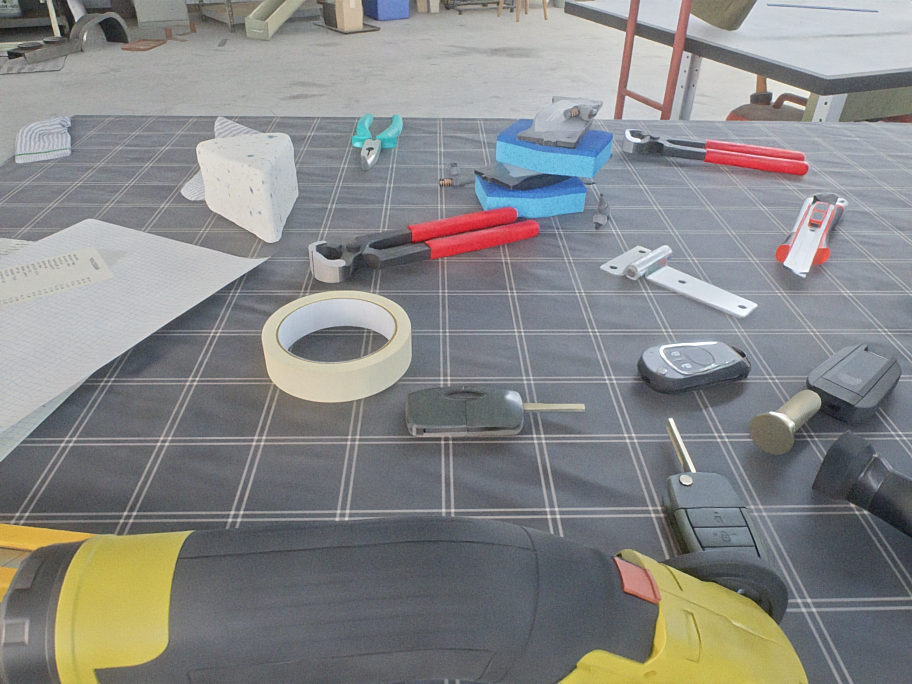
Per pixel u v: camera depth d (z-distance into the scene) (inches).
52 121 32.43
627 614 7.42
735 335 19.58
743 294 21.54
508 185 24.43
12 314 19.73
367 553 6.84
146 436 15.65
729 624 8.31
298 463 15.03
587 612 7.16
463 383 17.51
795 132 35.67
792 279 22.41
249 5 229.83
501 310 20.48
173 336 19.03
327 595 6.60
